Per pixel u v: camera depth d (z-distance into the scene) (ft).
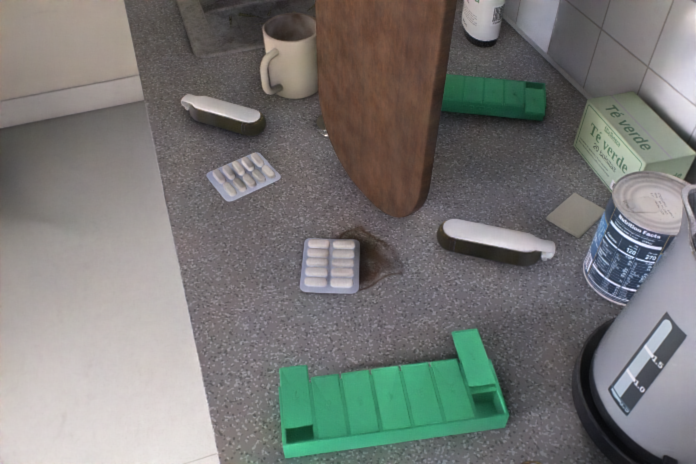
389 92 2.068
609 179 2.559
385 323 2.147
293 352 2.073
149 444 4.996
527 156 2.733
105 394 5.303
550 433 1.869
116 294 6.027
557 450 1.834
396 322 2.149
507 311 2.174
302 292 2.242
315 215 2.505
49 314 5.877
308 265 2.314
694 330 1.455
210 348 2.088
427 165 2.078
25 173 7.246
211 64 3.268
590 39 2.901
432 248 2.377
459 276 2.282
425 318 2.158
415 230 2.441
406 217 2.490
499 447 1.842
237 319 2.166
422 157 2.050
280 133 2.867
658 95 2.583
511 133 2.843
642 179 2.090
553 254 2.244
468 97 2.899
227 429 1.892
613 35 2.749
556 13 3.096
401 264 2.325
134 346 5.624
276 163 2.724
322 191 2.600
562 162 2.703
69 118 7.954
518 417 1.906
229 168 2.670
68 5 7.119
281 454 1.837
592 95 2.986
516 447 1.842
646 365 1.613
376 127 2.246
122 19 7.424
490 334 2.110
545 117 2.921
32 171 7.268
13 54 7.298
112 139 7.652
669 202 2.018
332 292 2.237
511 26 3.490
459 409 1.838
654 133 2.437
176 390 5.319
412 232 2.434
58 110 7.913
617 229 2.019
